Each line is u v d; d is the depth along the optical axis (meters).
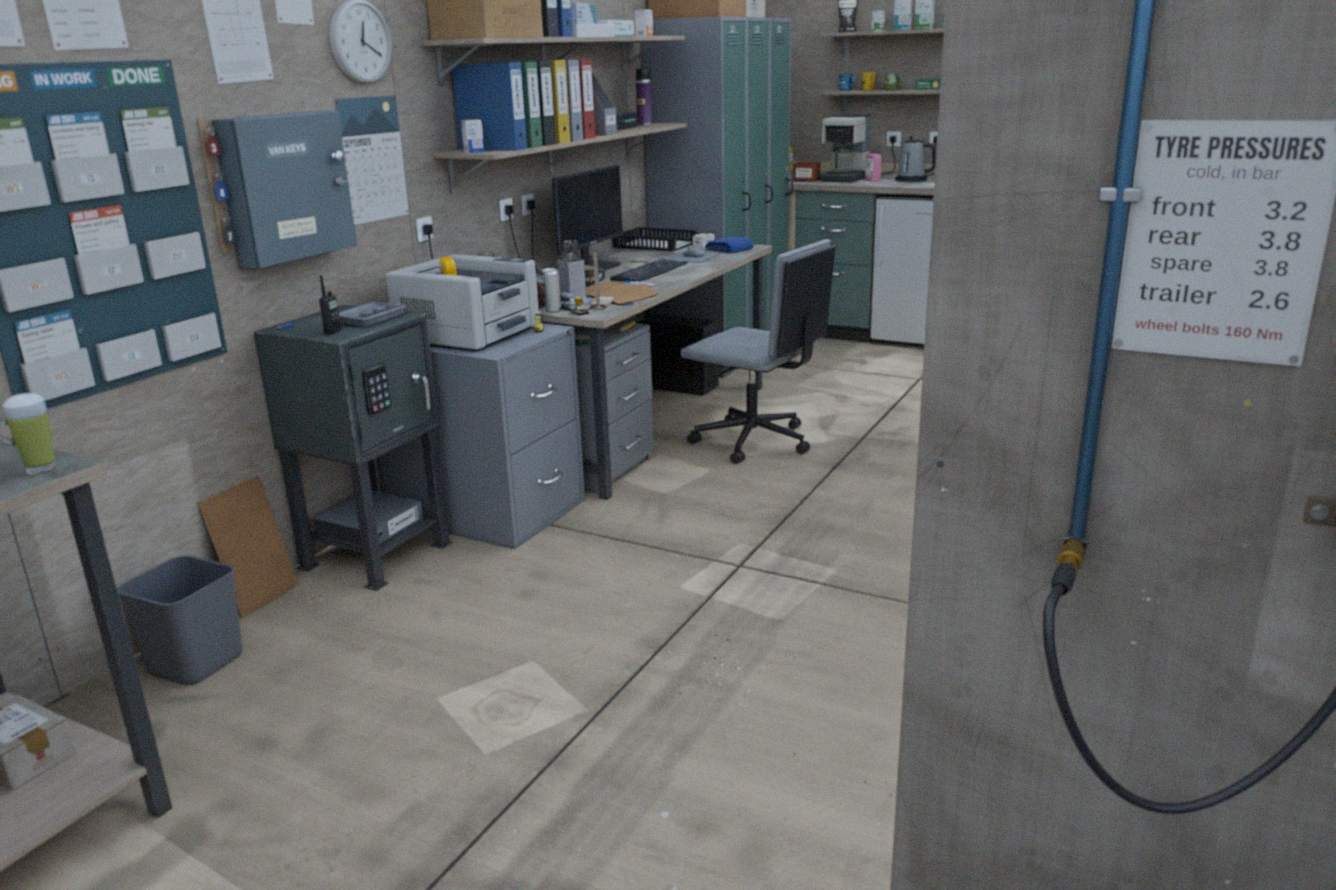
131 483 2.985
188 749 2.666
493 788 2.487
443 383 3.577
